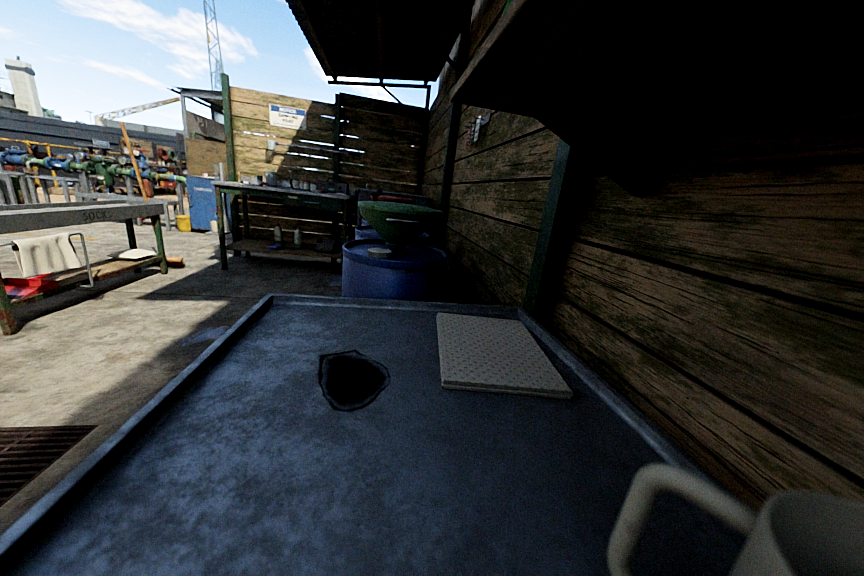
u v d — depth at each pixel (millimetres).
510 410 392
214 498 244
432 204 2846
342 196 3035
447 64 3078
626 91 430
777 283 347
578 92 455
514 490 283
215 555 209
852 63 297
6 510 849
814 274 318
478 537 240
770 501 134
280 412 341
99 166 4298
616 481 307
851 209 296
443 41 2436
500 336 573
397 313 653
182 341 1754
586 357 650
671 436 456
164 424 307
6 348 1509
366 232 1364
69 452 1033
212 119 7700
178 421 312
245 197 3402
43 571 190
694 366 431
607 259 609
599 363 611
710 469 402
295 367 424
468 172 1684
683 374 451
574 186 687
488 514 259
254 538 221
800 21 249
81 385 1333
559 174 694
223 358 424
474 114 1641
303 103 3325
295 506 246
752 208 376
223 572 200
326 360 450
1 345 1526
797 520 144
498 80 448
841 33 257
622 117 483
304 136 3423
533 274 779
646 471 173
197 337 1813
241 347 456
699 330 427
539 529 252
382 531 236
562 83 430
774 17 248
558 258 735
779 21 252
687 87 394
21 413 1159
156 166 8308
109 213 2120
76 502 227
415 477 284
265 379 392
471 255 1521
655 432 361
